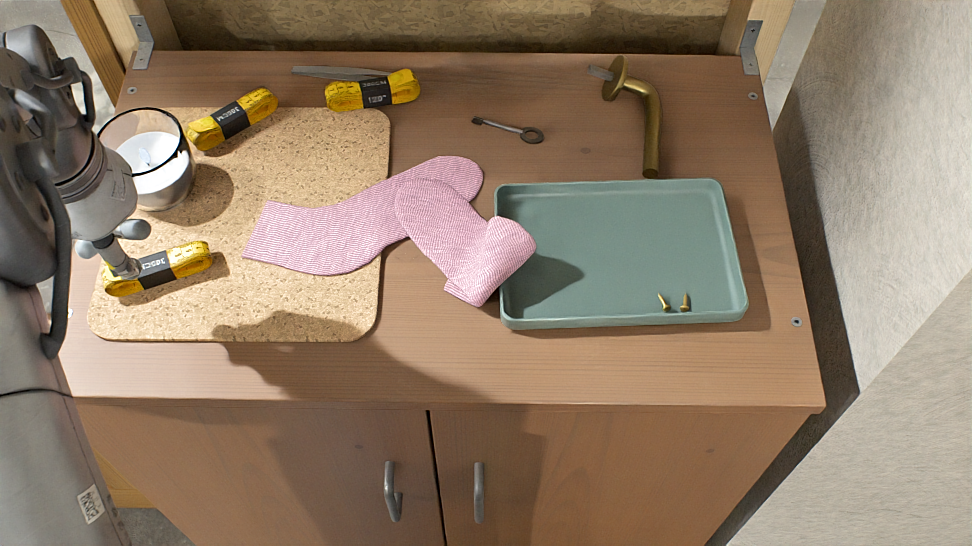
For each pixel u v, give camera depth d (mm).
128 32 976
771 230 858
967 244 633
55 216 338
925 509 1115
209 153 900
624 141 914
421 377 777
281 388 772
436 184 877
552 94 948
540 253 840
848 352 843
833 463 973
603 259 837
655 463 896
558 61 973
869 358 796
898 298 741
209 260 819
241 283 821
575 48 1085
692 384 774
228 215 861
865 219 808
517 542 1159
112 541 332
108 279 790
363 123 921
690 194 875
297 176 885
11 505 304
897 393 812
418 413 792
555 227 855
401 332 800
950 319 691
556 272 829
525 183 859
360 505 1029
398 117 931
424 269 834
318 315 804
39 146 330
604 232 853
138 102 942
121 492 1487
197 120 891
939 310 679
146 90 951
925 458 957
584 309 809
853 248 835
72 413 343
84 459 337
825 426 899
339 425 819
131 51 1001
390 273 832
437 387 772
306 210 859
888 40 763
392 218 856
